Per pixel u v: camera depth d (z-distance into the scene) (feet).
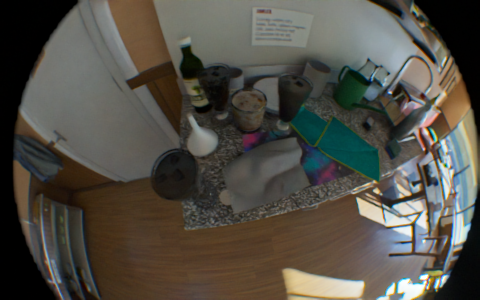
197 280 3.138
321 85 1.477
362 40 1.044
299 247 3.539
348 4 0.585
